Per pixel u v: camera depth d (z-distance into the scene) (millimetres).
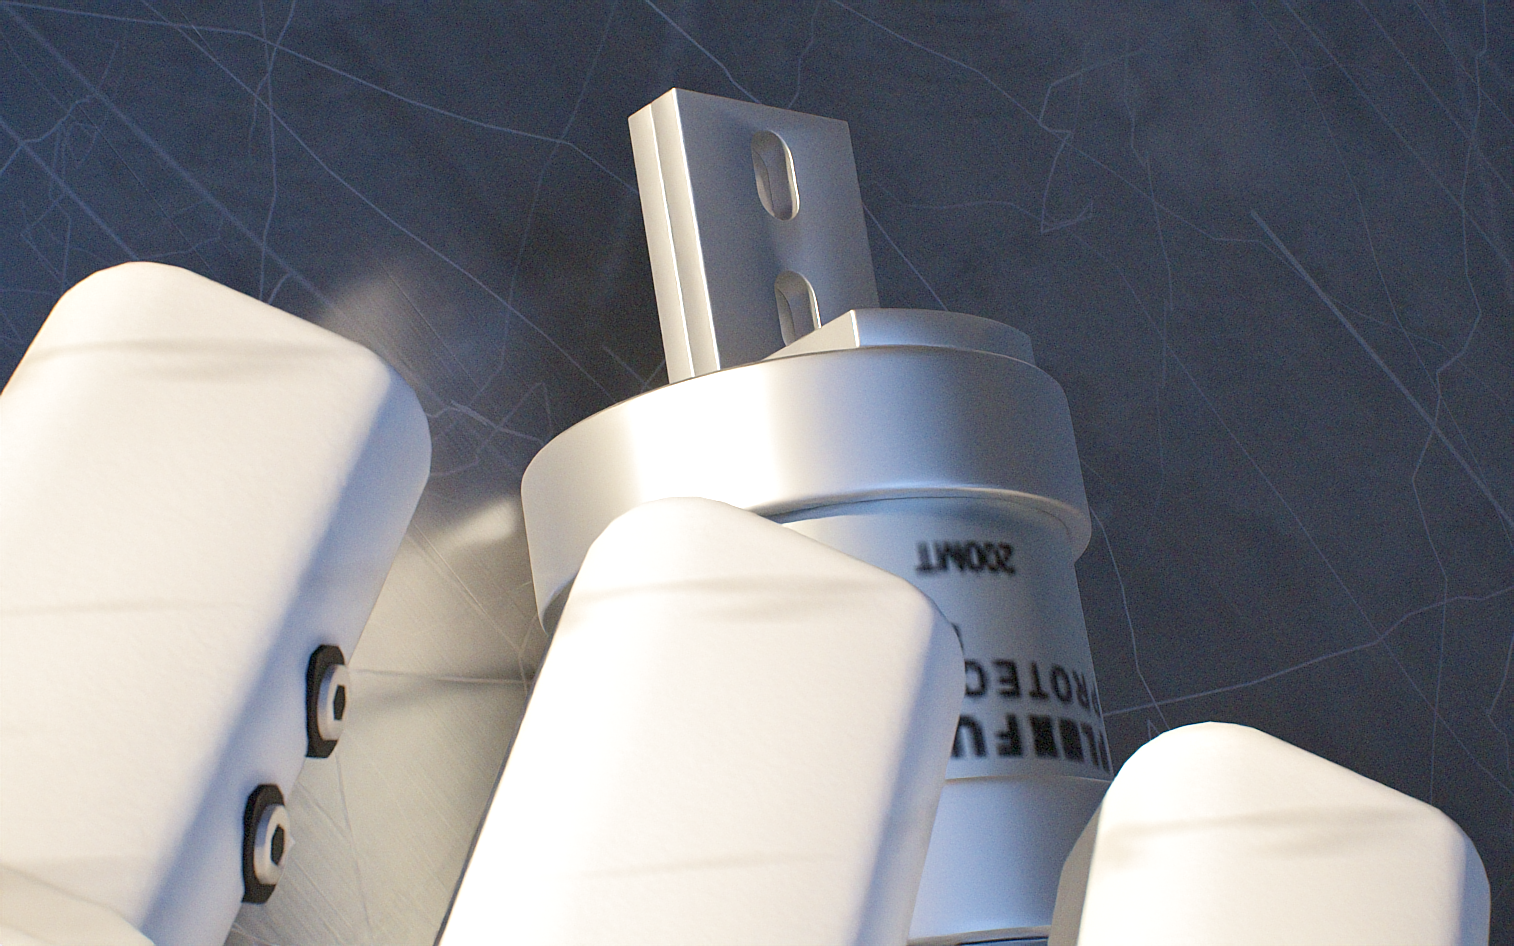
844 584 123
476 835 119
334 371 122
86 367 118
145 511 114
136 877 104
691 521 123
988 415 180
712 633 119
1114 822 125
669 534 123
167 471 116
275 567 114
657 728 115
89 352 119
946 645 124
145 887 104
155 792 106
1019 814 172
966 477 178
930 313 181
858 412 177
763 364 178
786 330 195
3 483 113
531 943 107
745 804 114
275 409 120
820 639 121
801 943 111
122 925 103
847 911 113
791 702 118
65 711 107
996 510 180
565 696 117
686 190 190
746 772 115
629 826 112
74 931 103
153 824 105
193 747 108
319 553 116
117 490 114
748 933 110
